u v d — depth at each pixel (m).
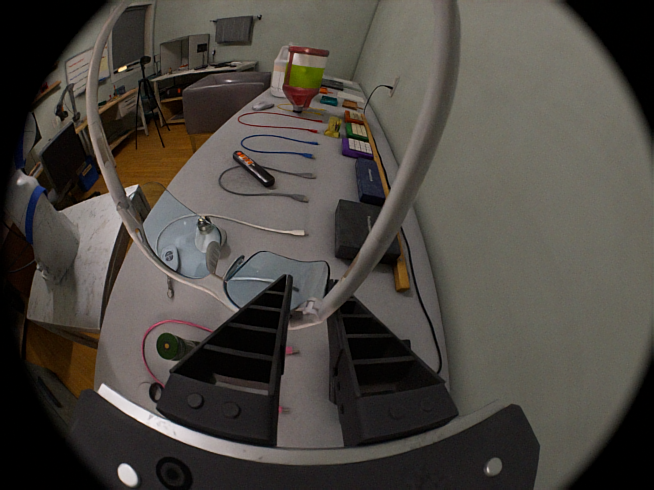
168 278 0.252
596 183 0.080
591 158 0.080
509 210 0.233
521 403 0.131
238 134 0.537
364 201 0.466
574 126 0.092
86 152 0.852
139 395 0.138
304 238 0.374
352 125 0.687
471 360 0.254
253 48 1.612
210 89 0.997
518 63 0.143
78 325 0.131
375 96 1.012
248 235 0.347
